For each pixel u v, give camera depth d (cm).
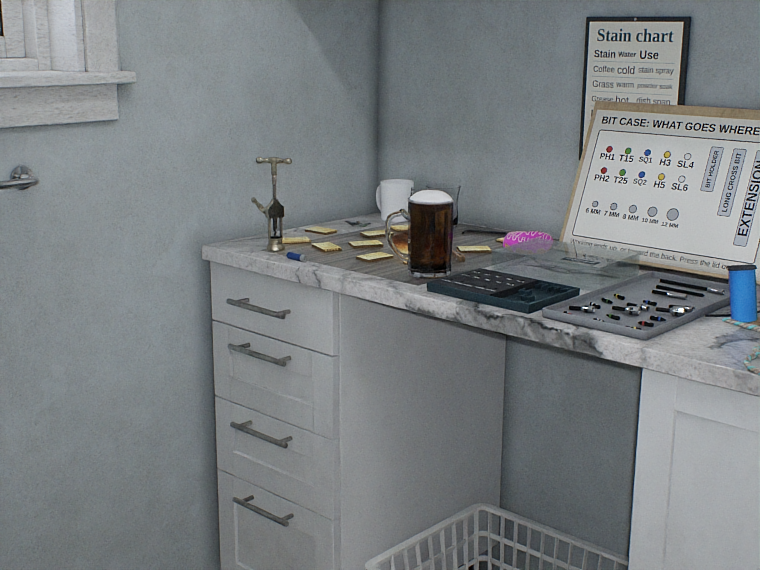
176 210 220.0
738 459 148.6
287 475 218.7
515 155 234.7
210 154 224.2
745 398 145.3
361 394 210.5
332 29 244.6
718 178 195.3
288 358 210.4
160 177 215.6
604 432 231.5
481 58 236.4
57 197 198.8
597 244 208.8
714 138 197.5
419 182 255.7
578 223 212.6
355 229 239.5
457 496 242.2
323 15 241.7
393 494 224.0
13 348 197.4
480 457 246.5
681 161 200.9
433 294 182.1
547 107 226.7
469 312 174.1
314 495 213.7
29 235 195.8
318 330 203.8
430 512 235.3
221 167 227.0
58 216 199.7
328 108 248.0
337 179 254.4
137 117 209.0
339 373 205.0
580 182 214.3
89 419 212.8
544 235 215.7
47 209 197.7
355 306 204.6
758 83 194.3
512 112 233.2
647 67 207.8
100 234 207.3
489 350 241.7
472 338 235.8
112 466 219.1
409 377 221.2
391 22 252.8
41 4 200.5
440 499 237.3
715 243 193.1
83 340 208.5
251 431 217.9
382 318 211.3
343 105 251.5
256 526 230.8
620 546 234.0
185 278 224.9
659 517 158.2
